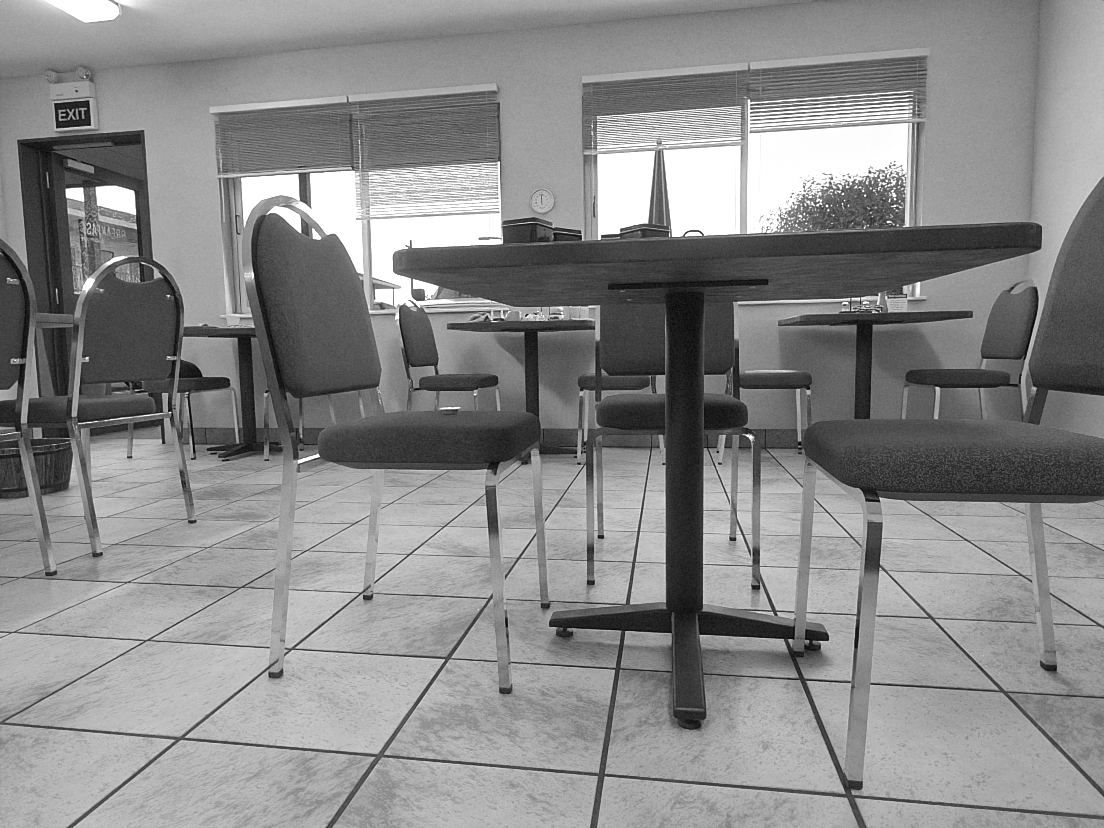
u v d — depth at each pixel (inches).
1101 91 125.01
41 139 186.87
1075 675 49.63
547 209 165.94
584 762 40.16
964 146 150.34
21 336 73.40
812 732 42.87
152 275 185.20
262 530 94.41
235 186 183.78
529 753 41.14
